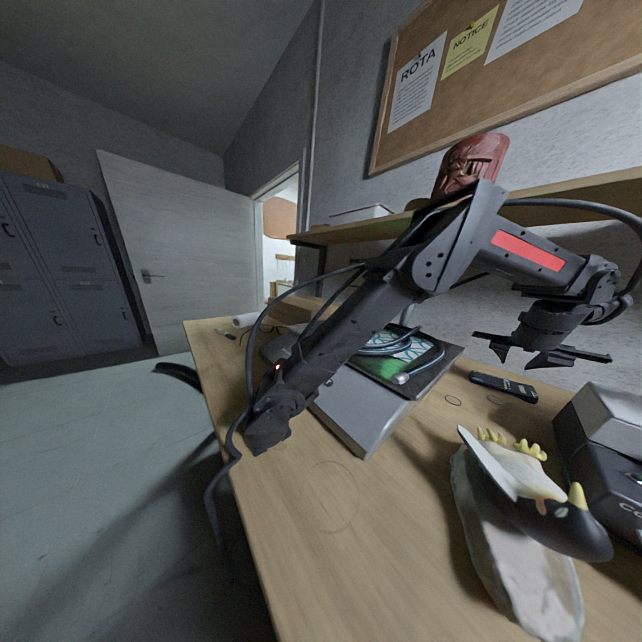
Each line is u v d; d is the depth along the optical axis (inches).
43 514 24.15
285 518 6.73
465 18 17.76
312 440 9.92
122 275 64.51
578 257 8.05
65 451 31.97
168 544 22.45
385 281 6.59
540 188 10.57
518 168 17.31
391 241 28.06
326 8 29.26
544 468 9.38
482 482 7.21
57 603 18.13
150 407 42.87
